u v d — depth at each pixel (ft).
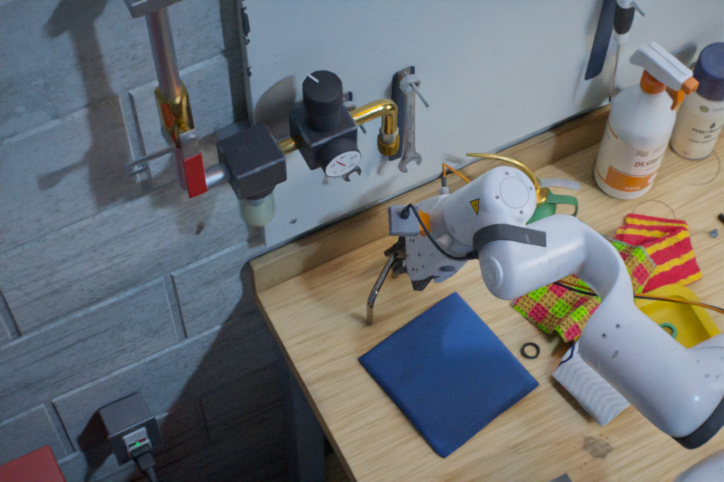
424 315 6.309
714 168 6.715
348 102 5.316
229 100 5.156
